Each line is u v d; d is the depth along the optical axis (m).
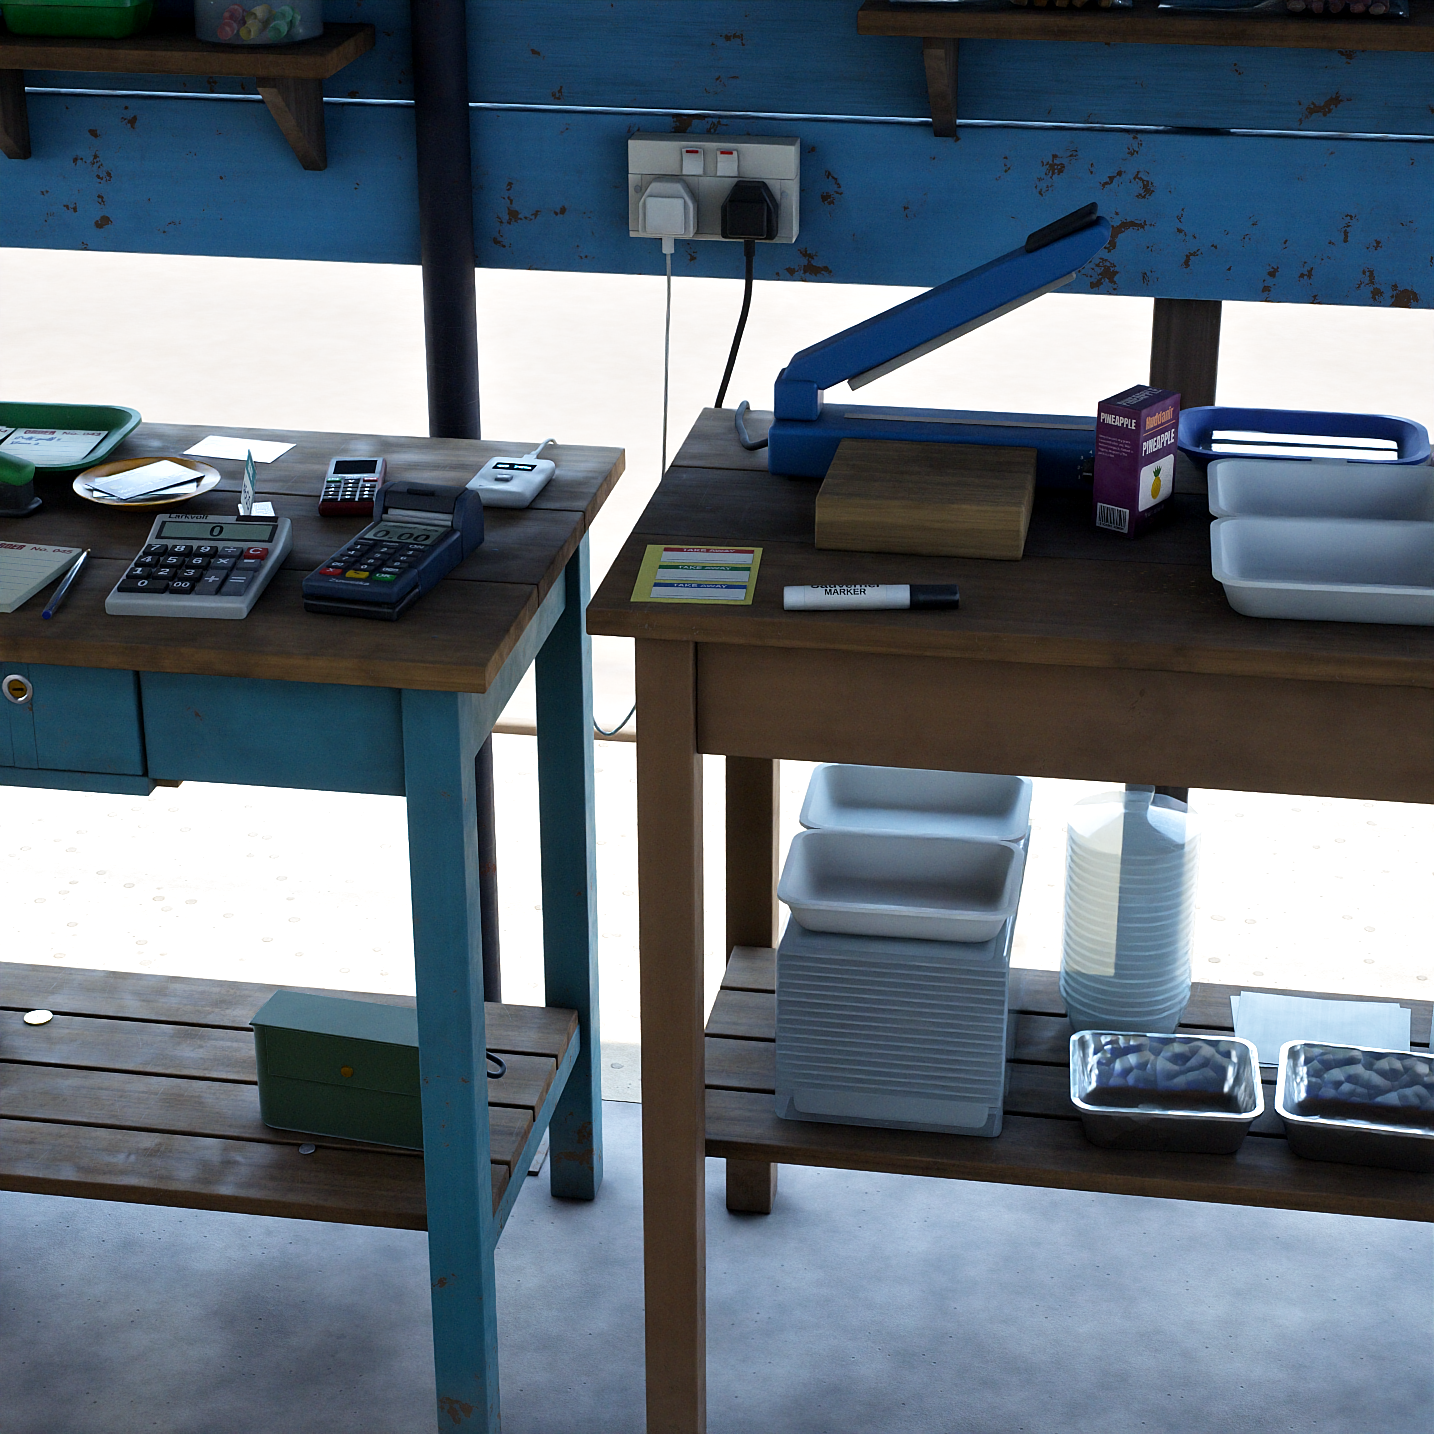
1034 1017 2.603
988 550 2.239
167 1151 2.551
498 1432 2.513
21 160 2.674
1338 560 2.214
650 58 2.536
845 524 2.250
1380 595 2.097
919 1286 2.742
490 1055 2.536
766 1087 2.493
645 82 2.545
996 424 2.396
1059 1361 2.635
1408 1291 2.733
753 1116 2.450
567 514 2.460
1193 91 2.469
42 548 2.363
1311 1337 2.667
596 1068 2.840
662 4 2.516
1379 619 2.112
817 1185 2.901
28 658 2.215
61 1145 2.560
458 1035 2.320
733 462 2.459
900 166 2.538
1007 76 2.490
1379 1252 2.792
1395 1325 2.684
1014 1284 2.745
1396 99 2.443
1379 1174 2.367
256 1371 2.623
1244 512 2.333
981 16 2.325
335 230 2.649
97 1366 2.630
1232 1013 2.607
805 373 2.393
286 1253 2.794
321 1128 2.567
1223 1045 2.471
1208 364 2.590
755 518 2.331
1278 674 2.082
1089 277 2.549
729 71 2.529
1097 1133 2.389
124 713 2.264
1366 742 2.136
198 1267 2.773
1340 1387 2.599
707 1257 2.786
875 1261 2.780
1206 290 2.536
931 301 2.351
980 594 2.177
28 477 2.450
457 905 2.273
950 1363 2.632
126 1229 2.832
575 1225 2.837
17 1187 2.521
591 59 2.545
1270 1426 2.548
